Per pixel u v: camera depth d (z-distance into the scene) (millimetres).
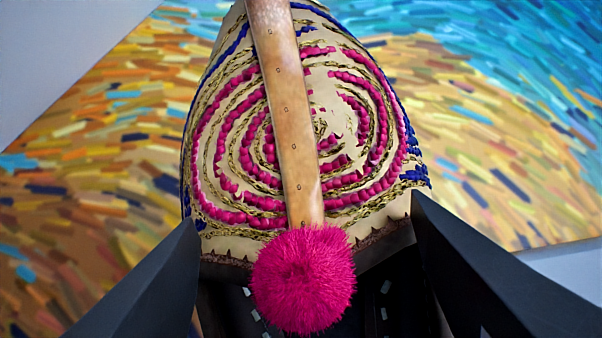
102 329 66
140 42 314
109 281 249
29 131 284
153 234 261
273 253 84
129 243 258
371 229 102
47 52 261
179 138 286
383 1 338
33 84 266
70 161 277
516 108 305
